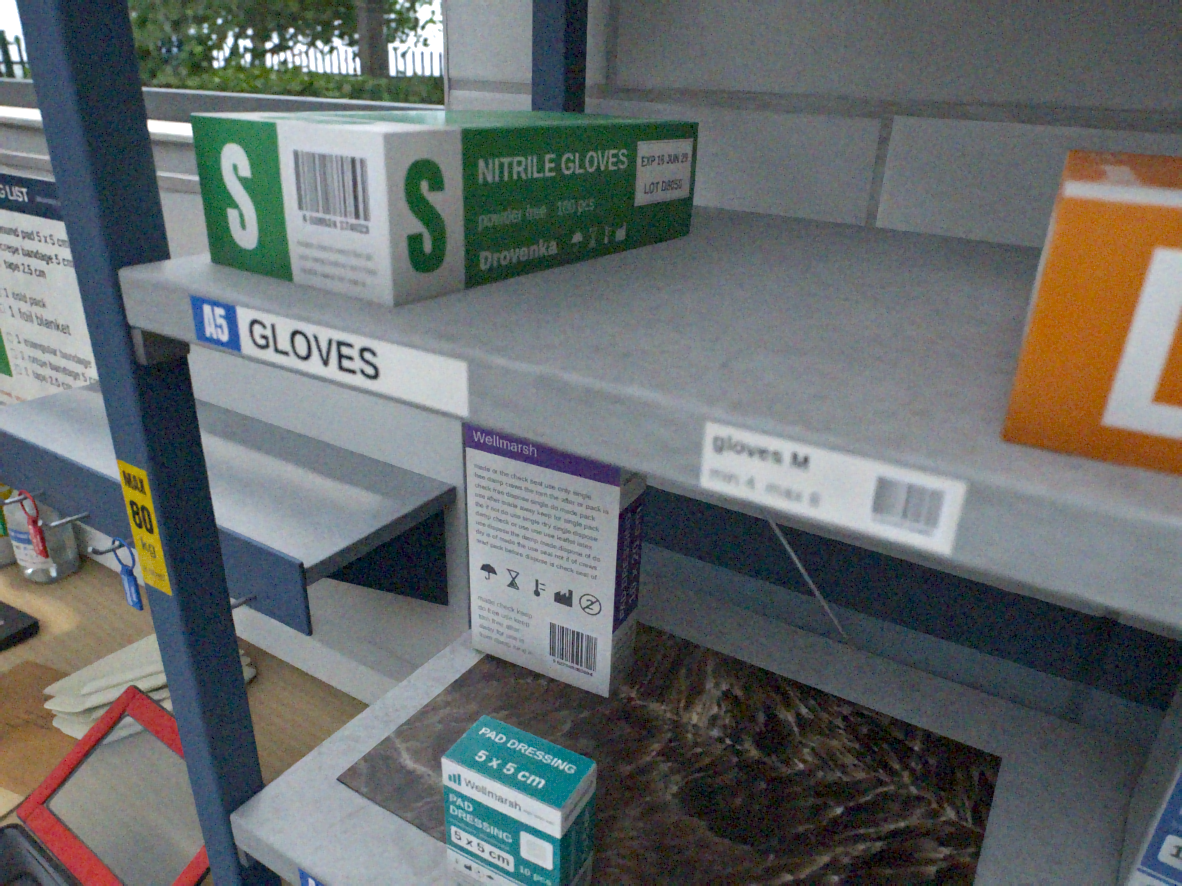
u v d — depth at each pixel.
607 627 0.598
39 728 0.971
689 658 0.673
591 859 0.469
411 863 0.489
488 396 0.283
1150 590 0.195
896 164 0.586
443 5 0.730
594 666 0.618
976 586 0.662
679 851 0.502
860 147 0.595
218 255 0.383
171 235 0.984
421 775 0.549
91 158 0.355
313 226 0.337
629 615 0.622
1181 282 0.194
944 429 0.233
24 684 1.038
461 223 0.345
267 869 0.561
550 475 0.572
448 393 0.291
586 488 0.562
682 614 0.732
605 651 0.608
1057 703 0.660
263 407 1.005
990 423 0.239
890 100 0.577
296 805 0.524
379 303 0.330
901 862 0.501
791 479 0.234
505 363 0.275
